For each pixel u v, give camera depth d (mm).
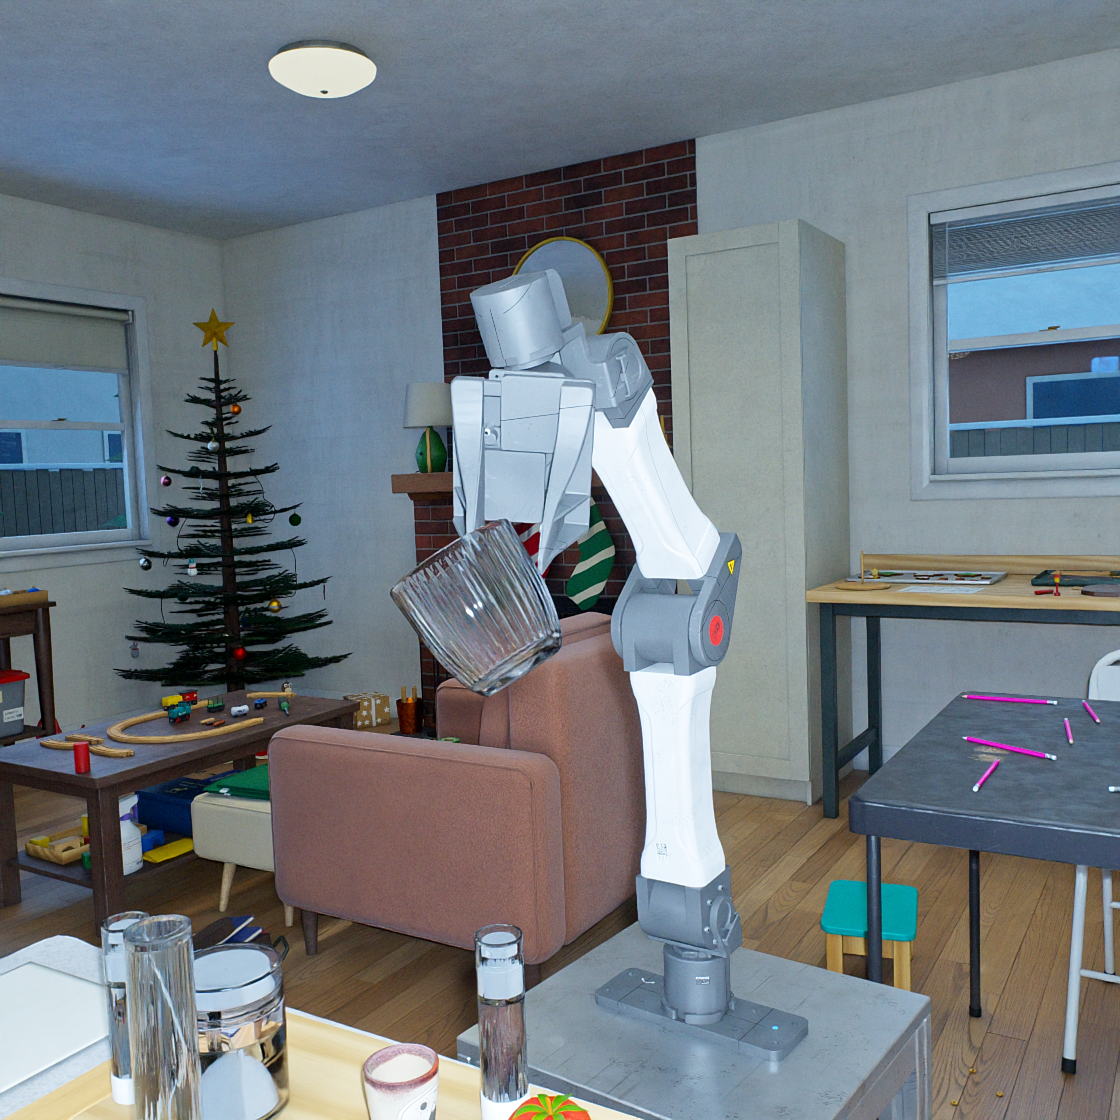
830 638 3679
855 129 4126
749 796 4019
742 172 4374
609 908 2619
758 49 3547
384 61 3529
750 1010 1012
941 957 2653
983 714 2118
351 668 5732
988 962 2617
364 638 5665
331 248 5557
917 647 4168
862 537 4244
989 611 3413
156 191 4953
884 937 2416
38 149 4290
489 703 2546
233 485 5054
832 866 3284
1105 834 1448
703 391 3953
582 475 705
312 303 5658
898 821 1593
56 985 1000
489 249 5036
